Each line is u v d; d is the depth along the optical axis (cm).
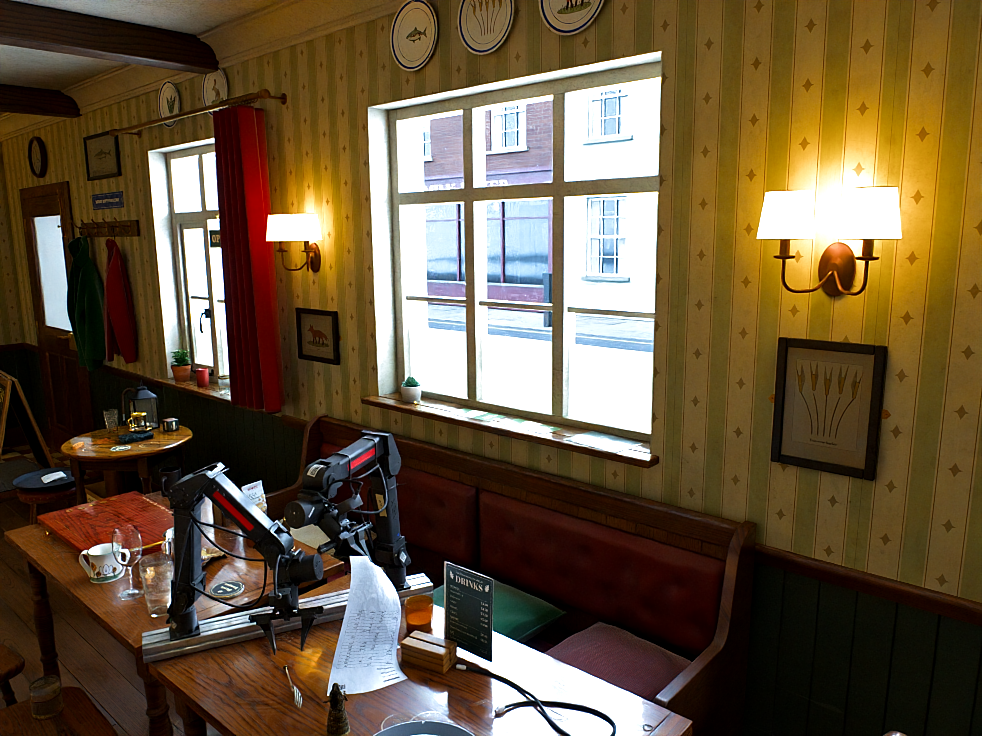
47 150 526.6
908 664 182.6
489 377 284.7
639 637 228.7
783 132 184.4
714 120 195.9
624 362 242.8
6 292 610.8
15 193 588.2
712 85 194.8
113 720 266.2
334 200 310.2
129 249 455.2
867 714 191.2
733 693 203.5
